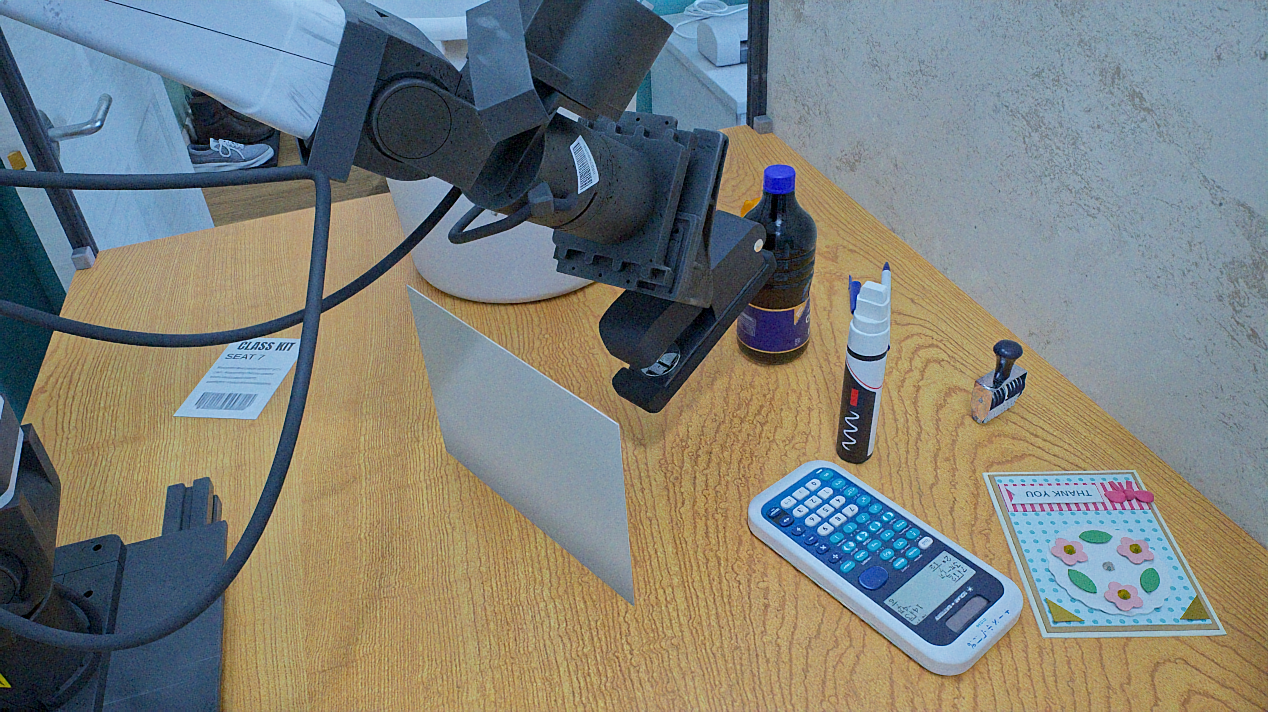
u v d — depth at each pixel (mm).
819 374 740
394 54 367
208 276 939
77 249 971
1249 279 533
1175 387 609
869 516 588
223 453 708
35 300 1872
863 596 539
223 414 747
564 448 536
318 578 599
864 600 537
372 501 655
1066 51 633
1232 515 585
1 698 460
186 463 701
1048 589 549
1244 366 551
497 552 608
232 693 531
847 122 955
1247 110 508
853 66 916
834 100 970
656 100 2014
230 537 634
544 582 585
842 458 656
